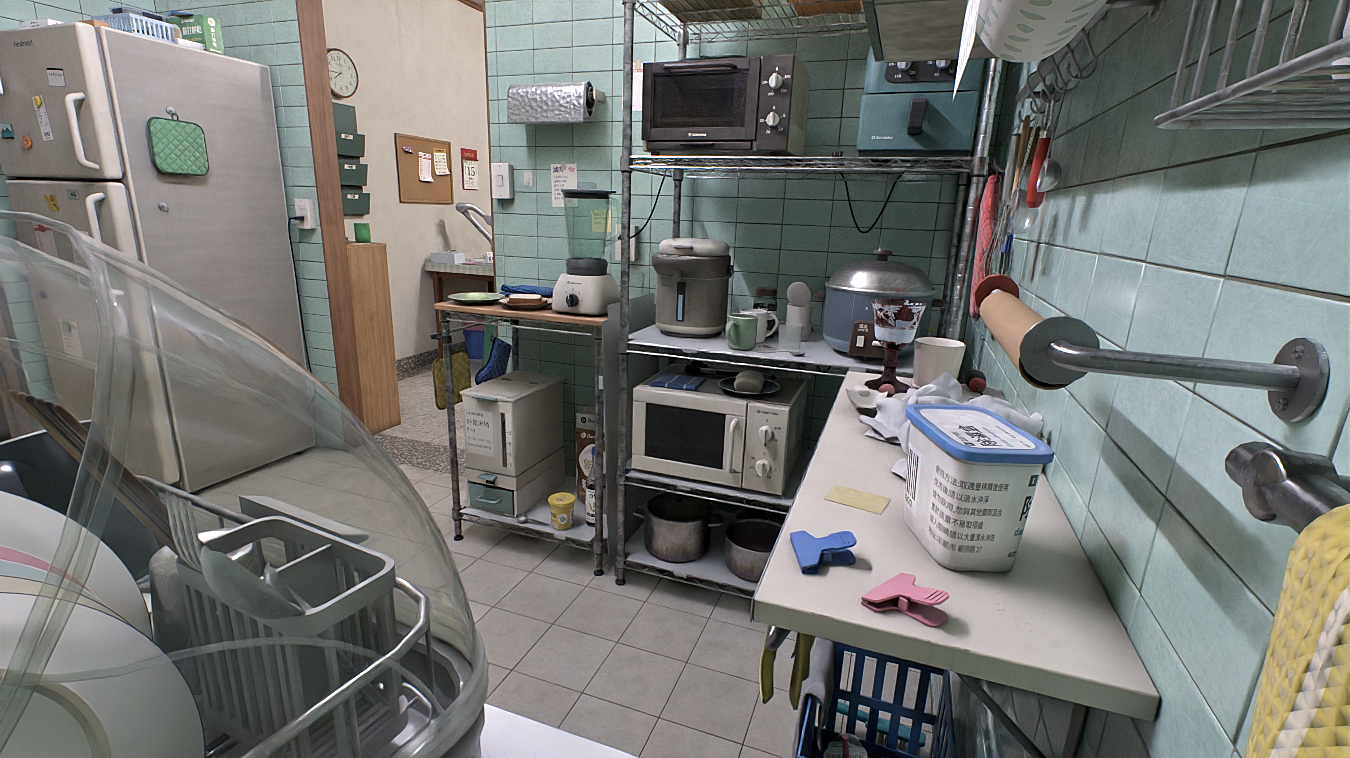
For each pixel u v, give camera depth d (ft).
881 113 4.922
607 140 7.139
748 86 5.137
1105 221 2.234
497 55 7.366
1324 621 0.574
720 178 6.646
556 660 5.468
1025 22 1.523
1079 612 1.667
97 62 6.640
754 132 5.204
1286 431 1.078
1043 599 1.720
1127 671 1.452
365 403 10.335
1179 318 1.543
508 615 6.047
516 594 6.378
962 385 3.928
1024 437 1.833
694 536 6.376
